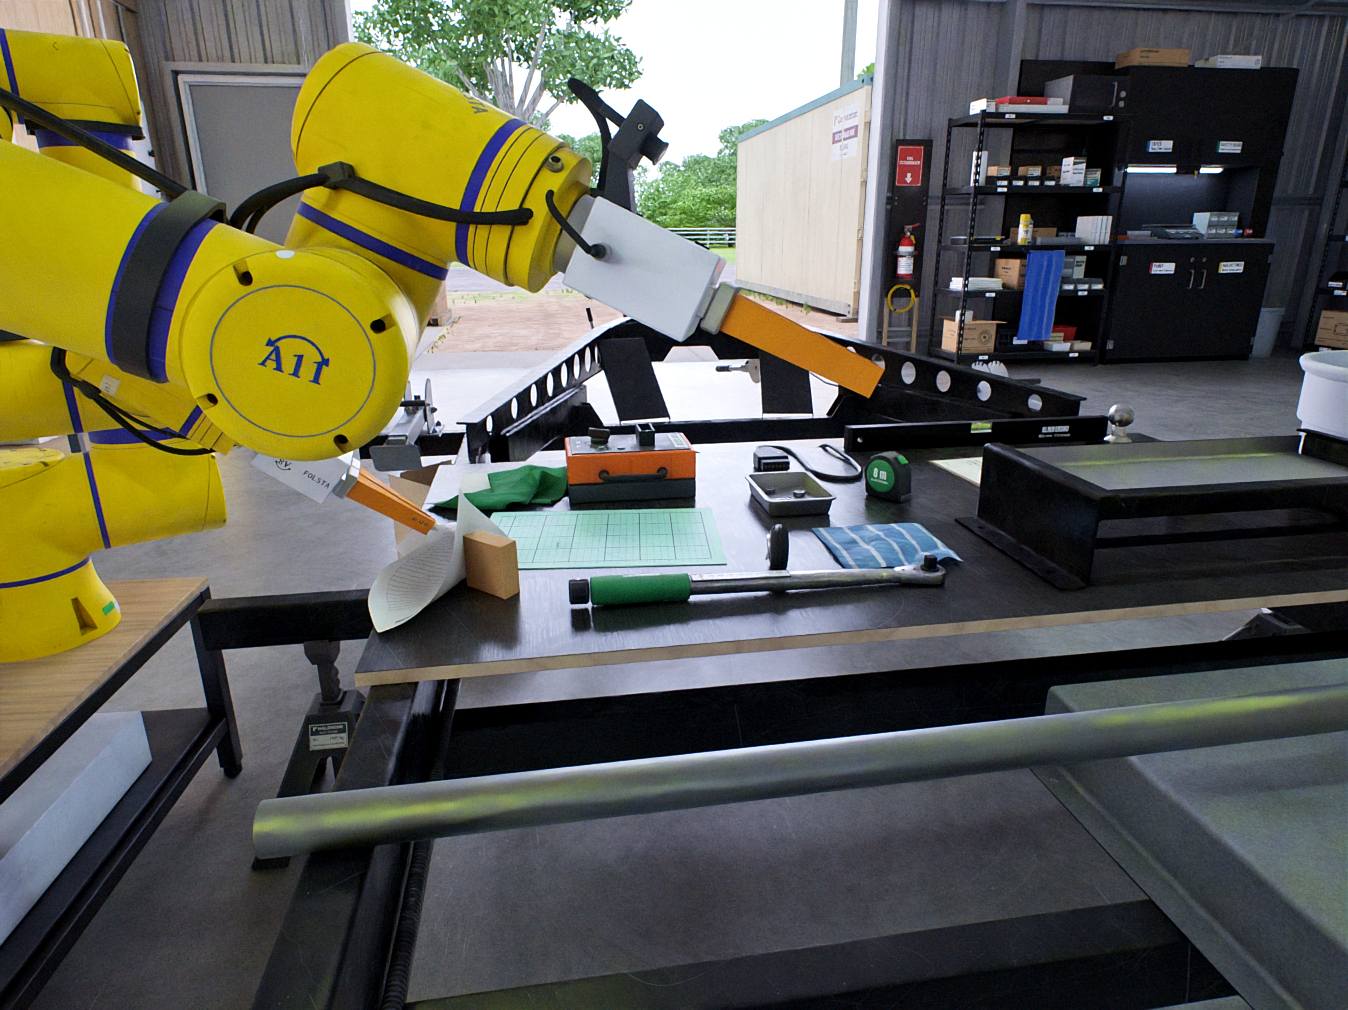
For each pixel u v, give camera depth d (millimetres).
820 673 1985
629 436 1497
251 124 5690
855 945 695
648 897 1319
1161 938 700
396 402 403
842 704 1085
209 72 5561
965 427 1753
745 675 1978
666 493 1417
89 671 1191
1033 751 702
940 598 1024
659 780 653
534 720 1024
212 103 5615
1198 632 2179
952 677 1118
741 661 2043
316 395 388
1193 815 731
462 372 6324
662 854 1410
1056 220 6691
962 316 6181
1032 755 703
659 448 1409
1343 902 631
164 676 1986
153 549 2790
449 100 503
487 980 1173
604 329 2880
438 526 1009
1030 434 1782
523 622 967
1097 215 6494
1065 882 1345
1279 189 7071
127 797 1330
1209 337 6564
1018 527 1192
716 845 1430
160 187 413
